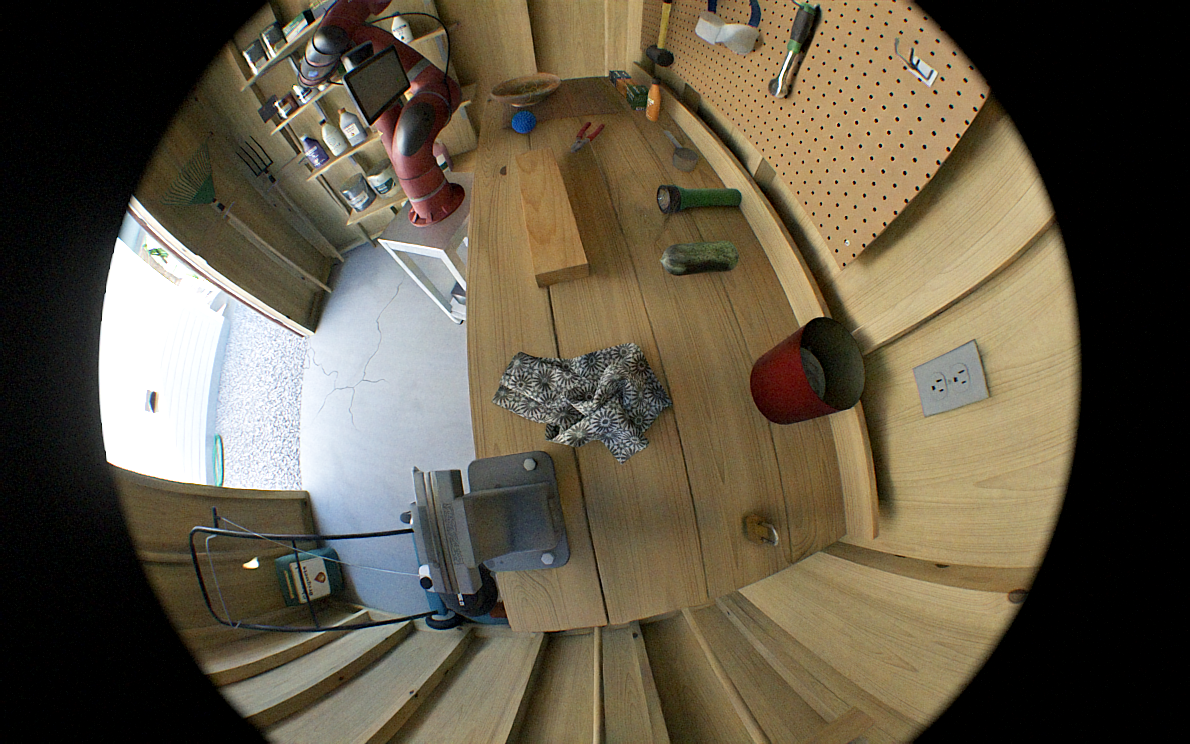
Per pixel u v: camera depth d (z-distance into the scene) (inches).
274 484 46.26
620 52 34.81
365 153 43.00
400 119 17.77
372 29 9.15
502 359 17.53
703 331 17.72
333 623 29.82
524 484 14.89
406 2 13.88
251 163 23.73
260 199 32.89
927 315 7.76
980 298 4.79
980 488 4.56
